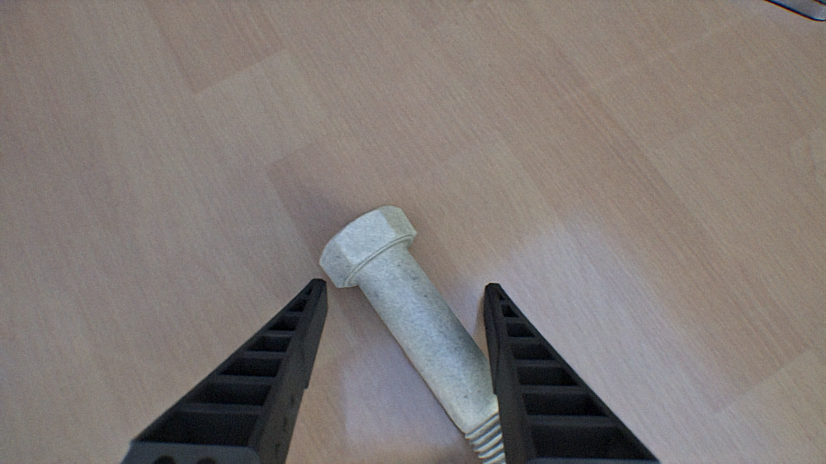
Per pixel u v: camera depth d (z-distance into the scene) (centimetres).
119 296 21.8
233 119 24.0
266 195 22.9
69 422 20.4
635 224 22.0
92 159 23.7
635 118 23.4
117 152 23.7
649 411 19.9
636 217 22.1
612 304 21.1
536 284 21.4
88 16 26.0
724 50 24.3
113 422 20.4
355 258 18.8
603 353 20.6
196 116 24.1
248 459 12.2
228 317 21.4
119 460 20.0
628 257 21.6
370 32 25.1
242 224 22.6
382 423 20.1
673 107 23.5
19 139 24.1
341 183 23.0
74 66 25.1
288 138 23.7
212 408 13.7
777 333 20.6
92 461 20.0
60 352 21.2
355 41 25.0
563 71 24.2
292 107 24.1
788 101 23.4
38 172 23.6
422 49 24.8
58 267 22.3
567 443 13.5
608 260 21.6
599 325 20.9
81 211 23.0
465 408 18.1
